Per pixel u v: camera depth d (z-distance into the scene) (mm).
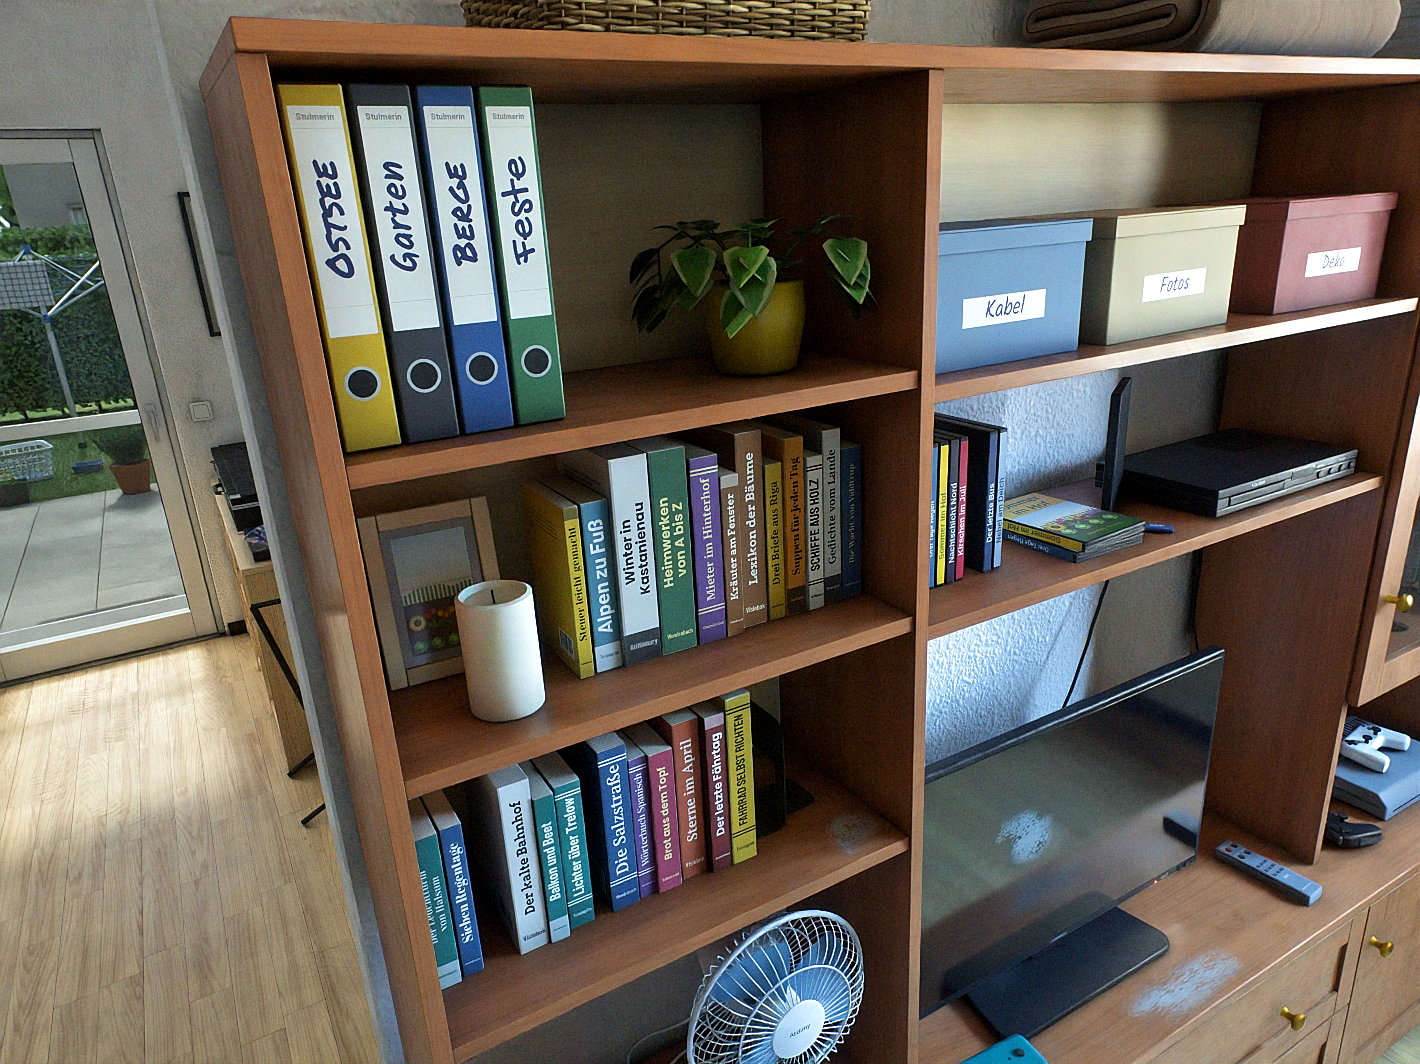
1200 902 1716
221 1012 2319
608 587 966
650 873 1096
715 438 1032
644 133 1065
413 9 940
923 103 905
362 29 640
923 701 1121
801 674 1322
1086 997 1511
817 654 1020
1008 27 1314
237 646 4329
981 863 1412
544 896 1022
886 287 1004
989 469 1192
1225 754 1903
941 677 1601
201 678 4040
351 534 734
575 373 1079
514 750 862
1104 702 1466
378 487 1019
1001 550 1315
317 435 702
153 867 2859
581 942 1039
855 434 1102
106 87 3700
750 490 1025
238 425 4237
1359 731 2047
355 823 1135
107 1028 2294
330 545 744
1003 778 1385
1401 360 1490
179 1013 2324
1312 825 1778
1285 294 1360
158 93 3785
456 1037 929
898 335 1003
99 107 3705
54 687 4035
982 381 1037
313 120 683
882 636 1063
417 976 868
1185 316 1259
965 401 1460
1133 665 1880
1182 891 1745
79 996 2395
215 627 4452
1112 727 1493
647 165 1076
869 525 1116
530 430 809
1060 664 1759
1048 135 1368
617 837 1053
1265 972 1569
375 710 781
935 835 1339
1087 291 1190
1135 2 1132
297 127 679
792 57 805
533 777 1016
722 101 1071
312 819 3042
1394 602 1605
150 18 917
